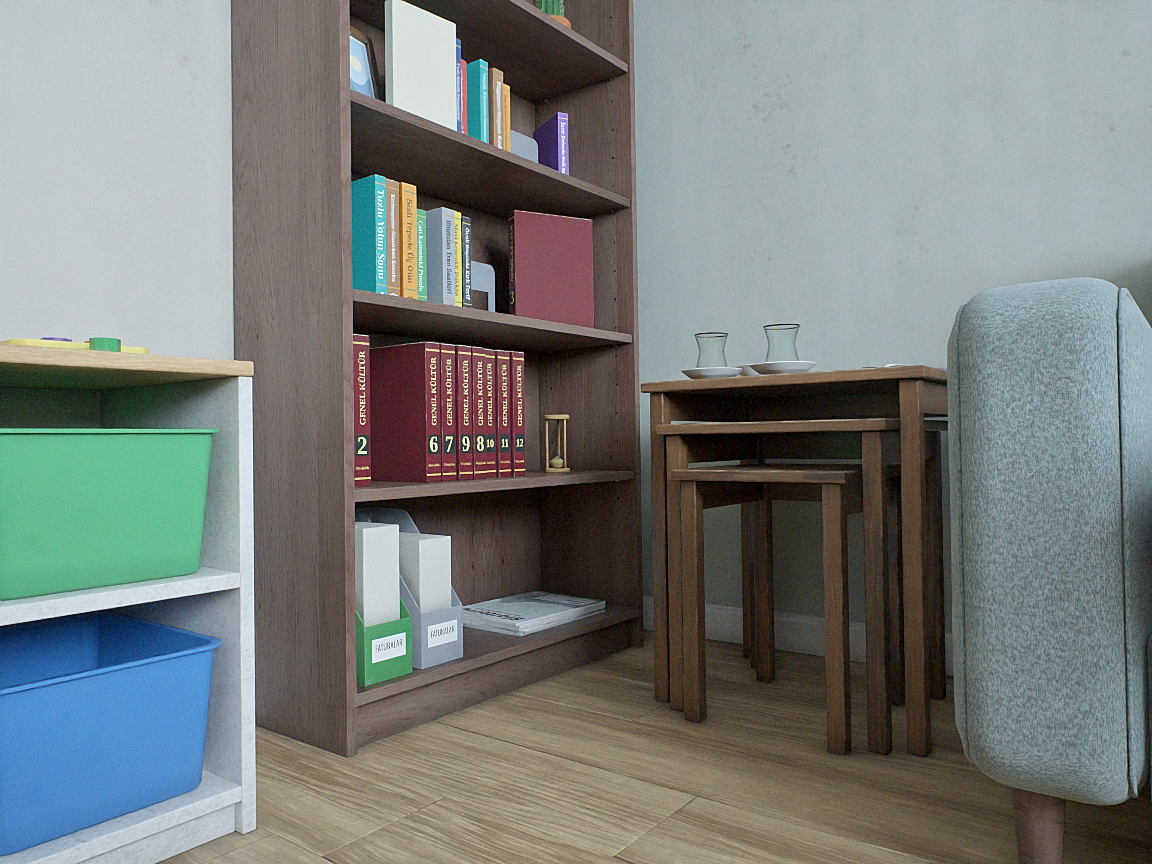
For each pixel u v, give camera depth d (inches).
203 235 53.87
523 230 67.79
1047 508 28.20
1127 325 27.63
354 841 37.75
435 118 57.71
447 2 60.82
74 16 47.99
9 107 45.28
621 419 73.19
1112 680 27.26
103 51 49.21
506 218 75.73
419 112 56.74
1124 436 27.32
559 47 68.04
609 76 73.60
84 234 48.17
